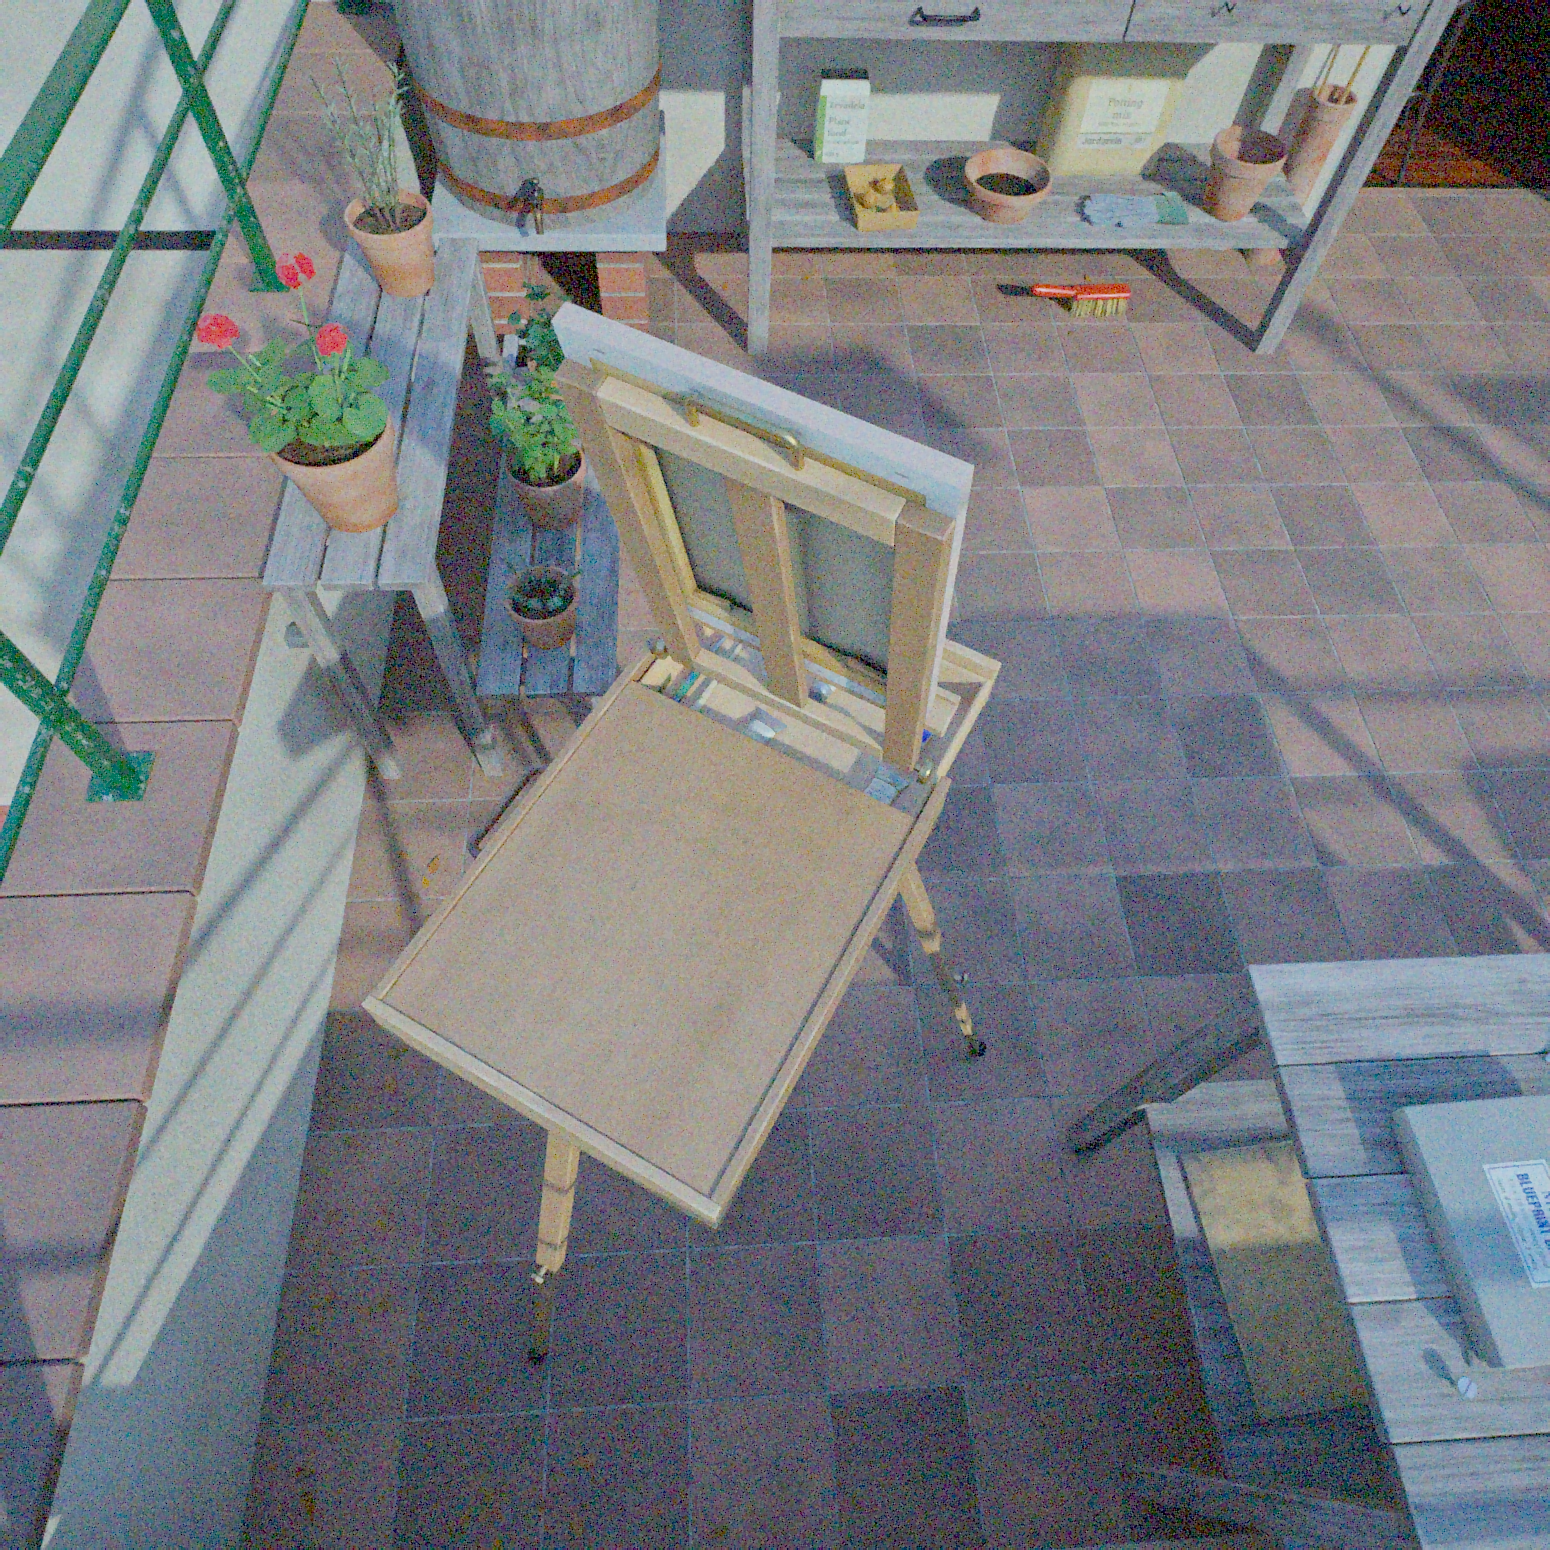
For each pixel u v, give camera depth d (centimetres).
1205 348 272.7
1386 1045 102.7
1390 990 105.6
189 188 272.0
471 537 229.6
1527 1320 87.2
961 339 270.8
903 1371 151.5
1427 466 253.2
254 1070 147.1
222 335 122.2
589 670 175.9
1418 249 299.1
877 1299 156.1
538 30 193.4
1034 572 230.8
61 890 125.8
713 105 261.6
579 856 105.2
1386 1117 99.1
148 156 264.6
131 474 138.4
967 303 278.5
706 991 98.5
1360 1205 94.9
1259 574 233.1
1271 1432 122.0
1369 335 278.2
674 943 100.9
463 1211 160.1
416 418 165.1
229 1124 139.2
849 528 78.0
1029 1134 169.2
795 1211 161.9
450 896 102.0
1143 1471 142.2
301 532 152.1
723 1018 97.3
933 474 63.5
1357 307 284.2
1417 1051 102.5
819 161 259.6
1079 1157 167.7
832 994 98.5
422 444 162.2
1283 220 255.4
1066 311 278.4
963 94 262.6
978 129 270.2
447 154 220.8
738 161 273.9
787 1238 159.9
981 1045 173.3
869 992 180.3
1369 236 301.5
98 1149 111.0
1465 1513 83.3
